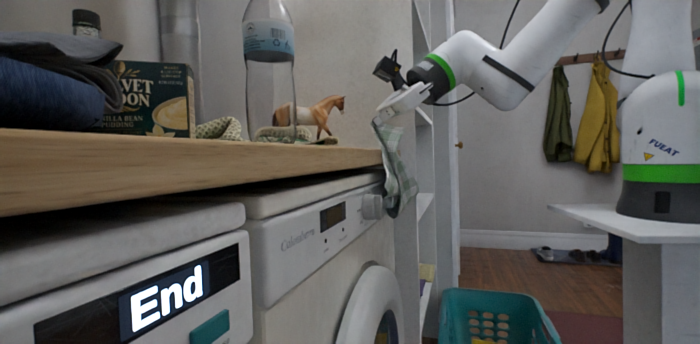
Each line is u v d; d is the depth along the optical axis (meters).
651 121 0.537
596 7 0.603
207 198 0.314
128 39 0.876
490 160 2.906
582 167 2.676
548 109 2.637
